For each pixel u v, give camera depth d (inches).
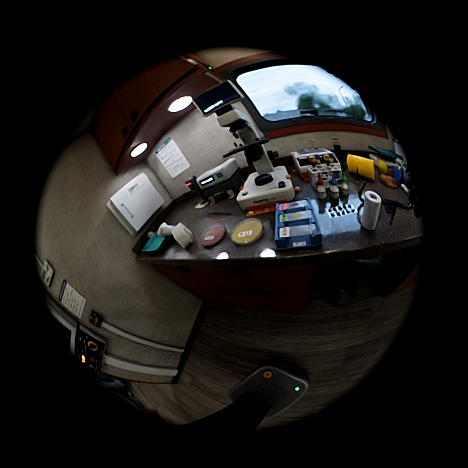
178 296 39.11
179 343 33.56
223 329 39.01
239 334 35.32
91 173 14.24
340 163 11.94
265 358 25.23
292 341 25.83
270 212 14.03
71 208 10.47
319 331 23.44
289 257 9.22
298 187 14.72
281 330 30.31
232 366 26.52
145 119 10.30
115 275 22.25
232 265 12.62
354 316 18.79
